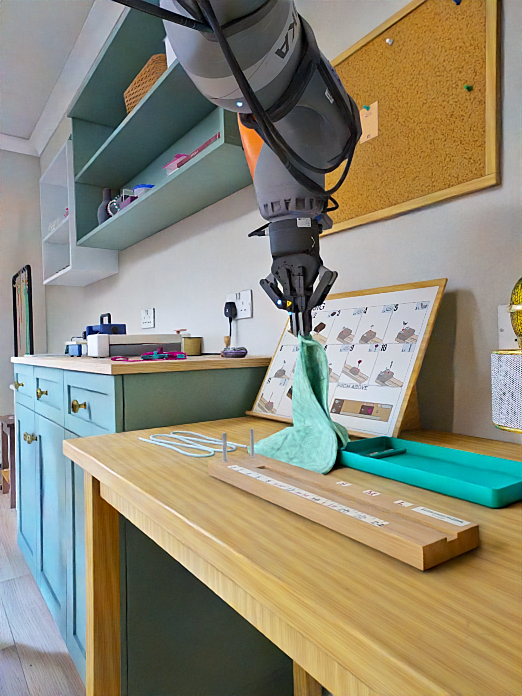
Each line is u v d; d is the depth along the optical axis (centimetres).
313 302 71.2
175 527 50.8
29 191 395.7
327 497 48.0
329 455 67.4
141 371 103.6
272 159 67.1
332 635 31.1
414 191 96.7
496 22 82.6
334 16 116.1
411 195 97.3
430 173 93.6
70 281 279.8
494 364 37.5
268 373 117.8
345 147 67.3
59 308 360.7
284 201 68.0
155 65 154.7
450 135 90.0
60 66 289.8
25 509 201.0
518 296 36.6
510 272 82.6
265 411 111.4
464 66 87.7
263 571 37.6
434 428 95.5
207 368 112.8
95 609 88.3
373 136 105.1
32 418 180.4
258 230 78.0
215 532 45.2
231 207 156.5
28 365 185.1
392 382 86.2
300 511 48.3
